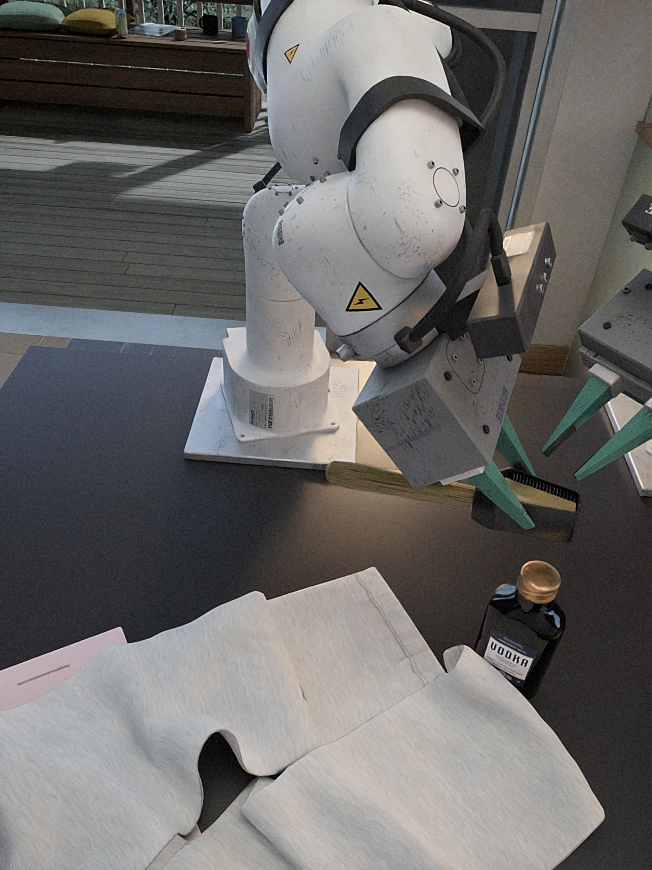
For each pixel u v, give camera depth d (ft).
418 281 1.503
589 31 5.818
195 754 1.767
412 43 1.405
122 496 2.674
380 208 1.338
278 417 2.854
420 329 1.426
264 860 1.727
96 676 2.075
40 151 12.184
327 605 2.331
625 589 2.470
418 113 1.362
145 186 11.271
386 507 2.707
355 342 1.558
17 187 10.966
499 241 1.361
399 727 2.021
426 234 1.343
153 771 1.888
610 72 5.997
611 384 1.872
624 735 2.060
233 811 1.814
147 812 1.709
